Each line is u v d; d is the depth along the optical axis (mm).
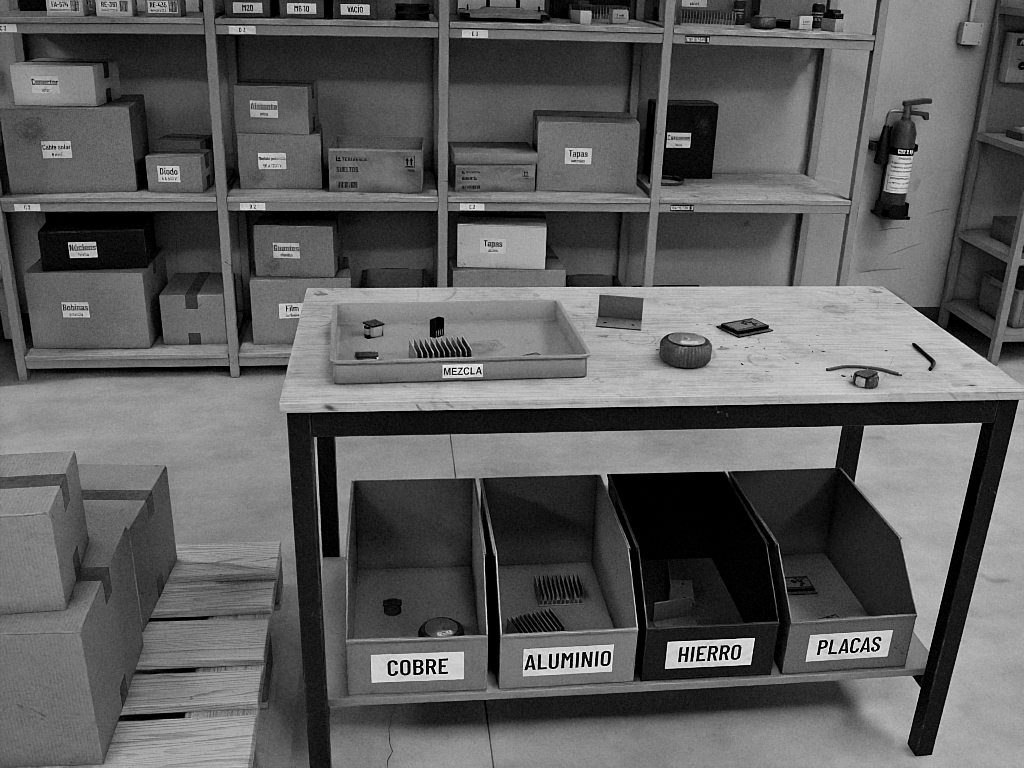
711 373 1872
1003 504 3218
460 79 4116
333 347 1809
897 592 2166
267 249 3932
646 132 4258
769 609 2102
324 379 1791
